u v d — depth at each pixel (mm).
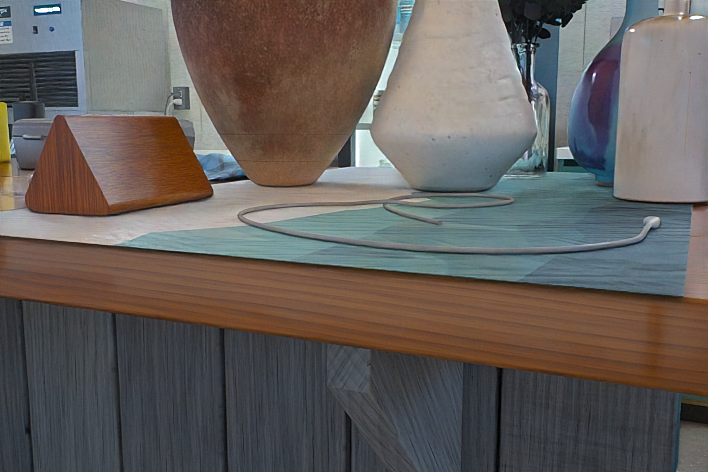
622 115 701
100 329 804
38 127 1178
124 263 459
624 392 576
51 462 868
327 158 860
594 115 824
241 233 504
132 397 798
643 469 579
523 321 356
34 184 611
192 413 765
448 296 371
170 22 3788
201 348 748
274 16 741
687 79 657
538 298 351
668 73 660
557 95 3026
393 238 482
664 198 677
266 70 764
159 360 774
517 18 1031
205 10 761
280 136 810
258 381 724
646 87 673
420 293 377
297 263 408
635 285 343
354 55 787
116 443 819
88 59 3276
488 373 622
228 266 426
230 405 743
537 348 355
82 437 840
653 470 575
